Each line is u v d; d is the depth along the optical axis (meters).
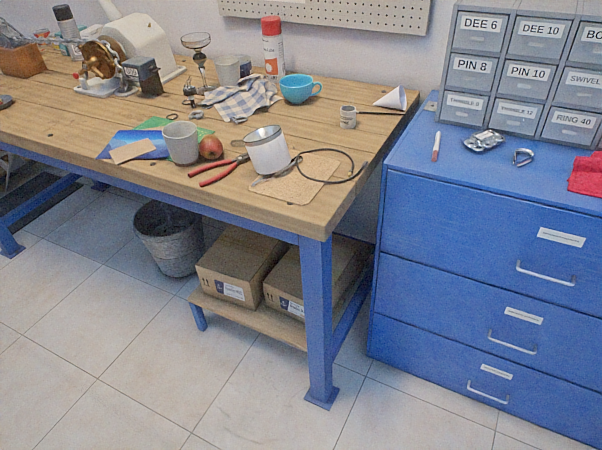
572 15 0.895
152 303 1.869
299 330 1.484
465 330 1.270
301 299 1.422
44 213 2.400
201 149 1.084
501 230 1.003
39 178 2.659
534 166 1.003
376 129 1.192
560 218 0.916
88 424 1.478
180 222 1.978
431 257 1.157
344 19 1.325
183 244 1.814
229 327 1.753
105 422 1.480
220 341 1.704
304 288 1.110
